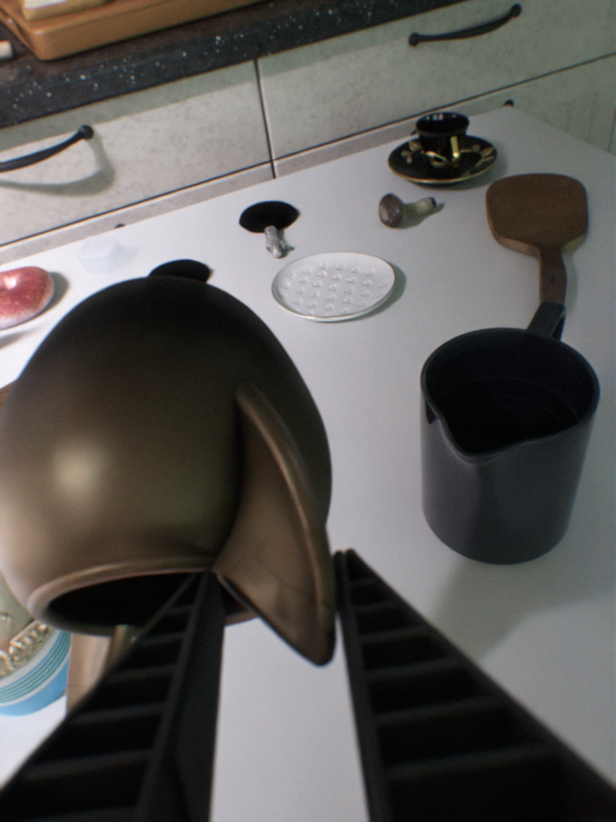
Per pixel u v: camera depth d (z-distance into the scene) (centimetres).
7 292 62.7
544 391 39.1
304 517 12.3
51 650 34.2
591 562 38.4
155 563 14.0
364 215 70.4
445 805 7.9
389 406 49.5
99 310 16.8
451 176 72.2
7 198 78.7
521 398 40.6
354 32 84.3
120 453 14.0
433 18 87.4
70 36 75.0
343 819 30.6
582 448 33.5
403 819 7.9
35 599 15.0
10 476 14.8
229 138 85.6
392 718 8.7
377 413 49.1
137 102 78.4
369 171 77.6
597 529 39.9
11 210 79.7
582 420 32.0
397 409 49.2
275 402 15.9
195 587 13.6
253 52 78.6
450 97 95.4
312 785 31.8
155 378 14.8
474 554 38.4
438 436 34.2
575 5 95.0
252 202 75.6
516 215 65.5
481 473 33.3
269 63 82.1
